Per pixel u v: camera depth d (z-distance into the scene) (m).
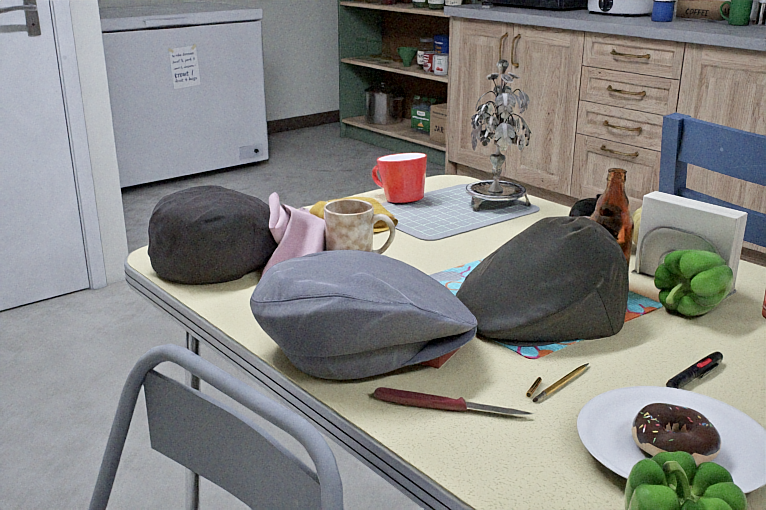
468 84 3.985
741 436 0.873
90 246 3.027
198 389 1.434
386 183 1.614
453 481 0.819
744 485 0.791
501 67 1.521
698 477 0.699
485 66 3.873
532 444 0.878
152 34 4.019
